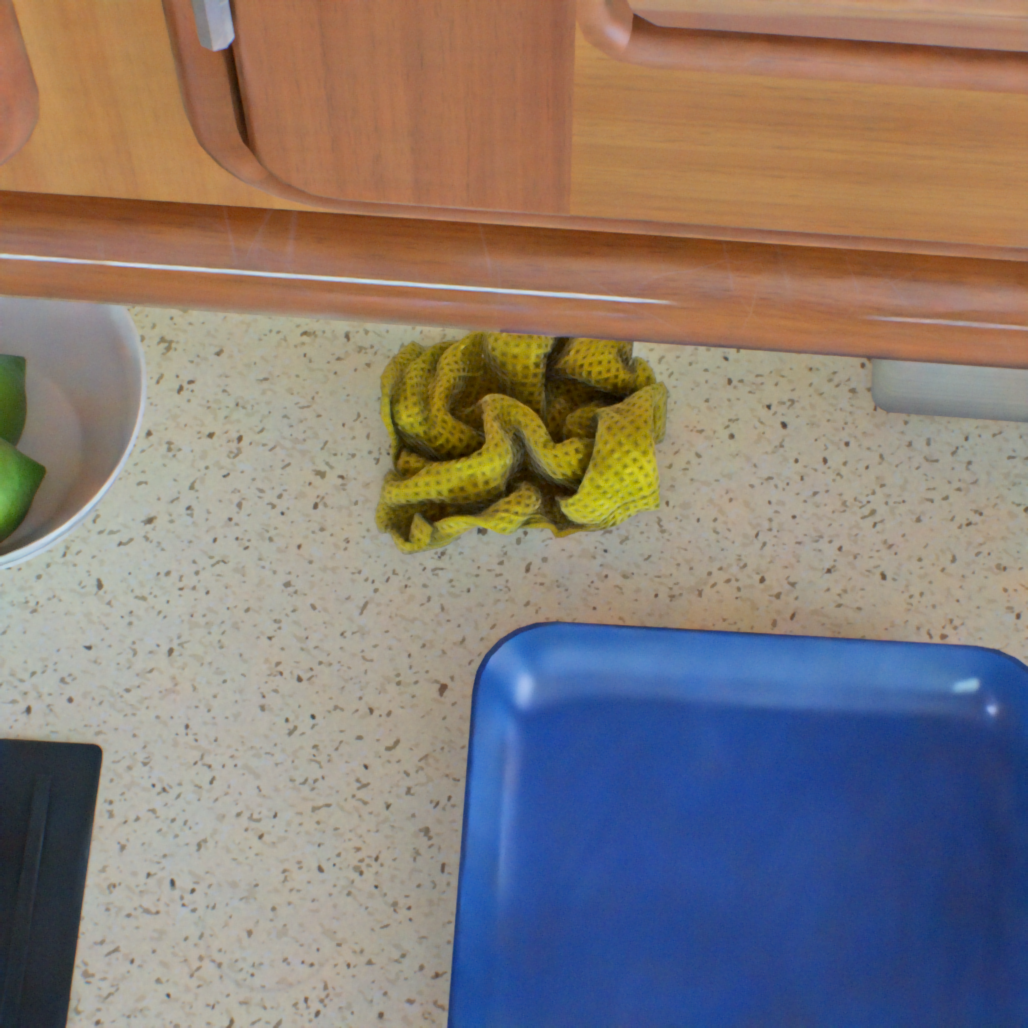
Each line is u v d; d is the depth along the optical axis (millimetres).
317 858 986
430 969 968
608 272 524
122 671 1017
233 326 1081
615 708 1009
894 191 483
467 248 525
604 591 1032
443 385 1046
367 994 964
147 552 1038
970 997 962
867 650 994
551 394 1061
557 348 1063
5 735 1005
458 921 945
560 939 970
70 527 979
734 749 1002
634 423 1011
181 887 980
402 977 967
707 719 1007
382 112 472
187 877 982
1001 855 983
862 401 1069
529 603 1030
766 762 1000
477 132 476
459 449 1039
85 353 1042
